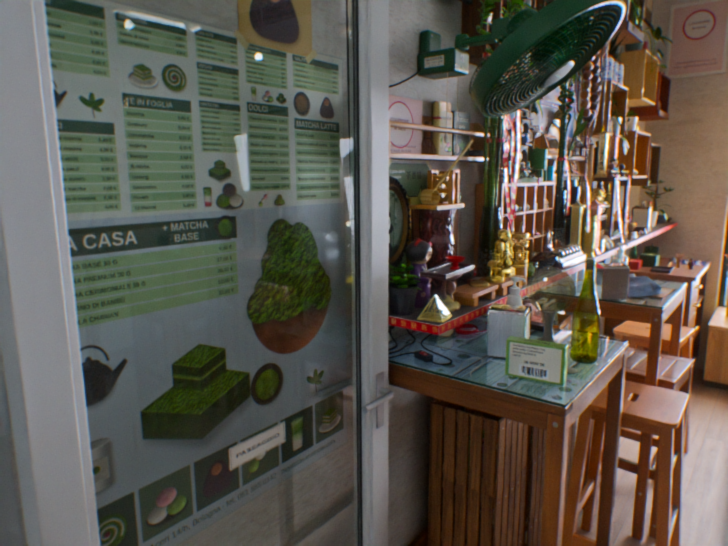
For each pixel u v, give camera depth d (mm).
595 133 3101
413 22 1684
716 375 3919
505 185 1934
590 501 2356
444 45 1841
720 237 4161
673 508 2118
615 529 2408
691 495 2658
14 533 841
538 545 2162
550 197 2437
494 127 1877
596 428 2274
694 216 4249
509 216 1956
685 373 2378
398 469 1890
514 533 1920
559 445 1265
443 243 1638
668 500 1865
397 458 1877
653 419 1860
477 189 2052
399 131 1615
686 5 4068
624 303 2232
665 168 4328
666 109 4101
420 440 1992
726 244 4318
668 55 4186
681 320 2618
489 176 1938
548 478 1294
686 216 4283
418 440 1981
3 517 827
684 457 3015
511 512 1874
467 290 1627
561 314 2230
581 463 2039
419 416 1968
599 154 2960
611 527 1813
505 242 1813
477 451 1770
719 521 2458
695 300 3835
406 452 1921
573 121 2976
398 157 1534
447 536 1898
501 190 1992
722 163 4086
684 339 2775
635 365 2409
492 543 1901
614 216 3376
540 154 2325
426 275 1469
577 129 2460
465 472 1811
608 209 3153
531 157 2340
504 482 1790
